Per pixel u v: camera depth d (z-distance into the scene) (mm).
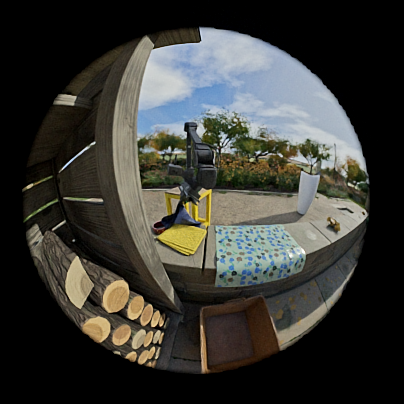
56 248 61
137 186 141
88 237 210
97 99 66
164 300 256
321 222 375
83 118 78
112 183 102
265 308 252
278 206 1720
